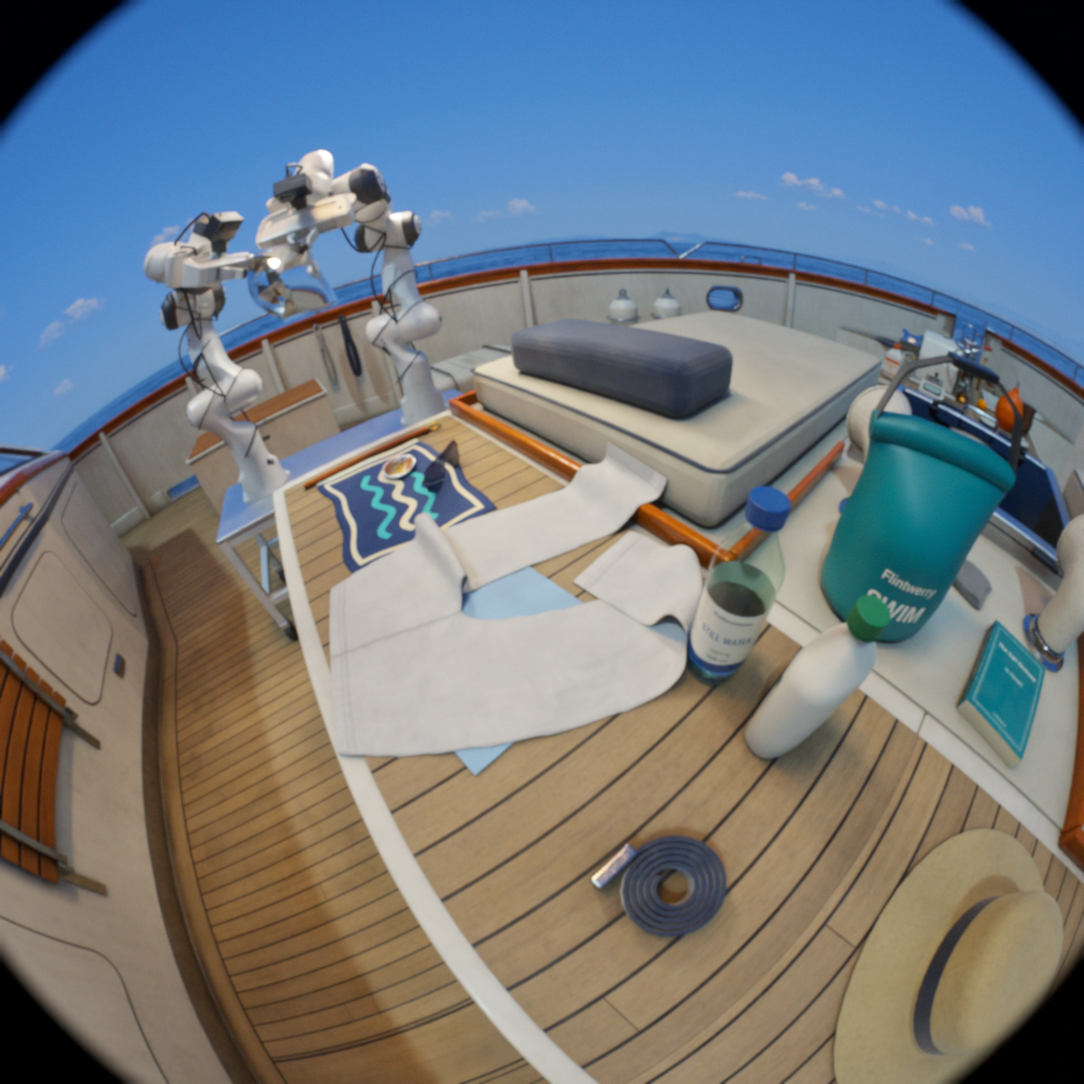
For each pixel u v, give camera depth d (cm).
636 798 32.1
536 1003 18.1
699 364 56.5
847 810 26.0
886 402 29.7
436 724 39.5
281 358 226.4
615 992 18.3
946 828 19.7
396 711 41.1
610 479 64.7
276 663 117.9
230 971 39.3
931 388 133.4
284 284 42.4
